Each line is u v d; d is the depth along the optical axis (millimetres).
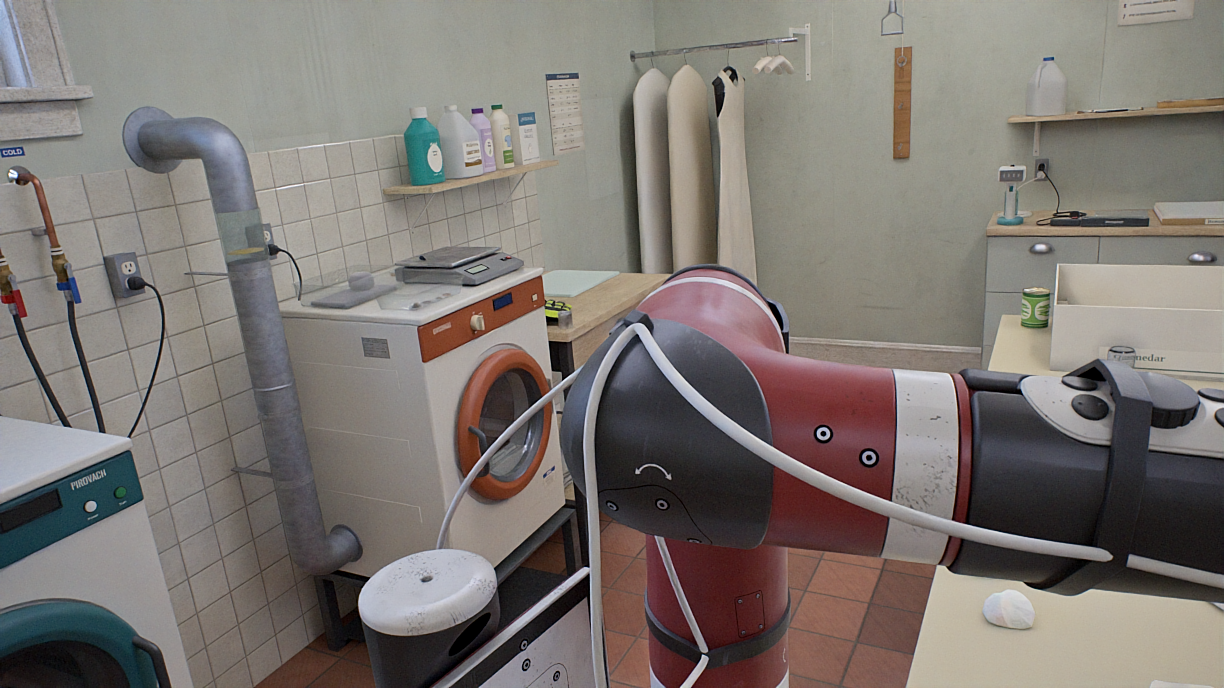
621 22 4433
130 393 2181
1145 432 338
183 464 2325
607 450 387
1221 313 1987
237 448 2476
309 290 2678
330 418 2420
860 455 359
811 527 373
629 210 4650
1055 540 345
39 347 1979
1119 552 334
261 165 2490
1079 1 3862
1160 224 3624
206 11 2311
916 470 355
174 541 2316
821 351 4886
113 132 2106
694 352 395
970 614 1260
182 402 2311
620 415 385
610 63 4354
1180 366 2056
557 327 2835
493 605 508
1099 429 346
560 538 3290
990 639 1203
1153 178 3935
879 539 369
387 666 490
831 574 2906
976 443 351
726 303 478
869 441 360
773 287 4919
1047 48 3970
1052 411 353
